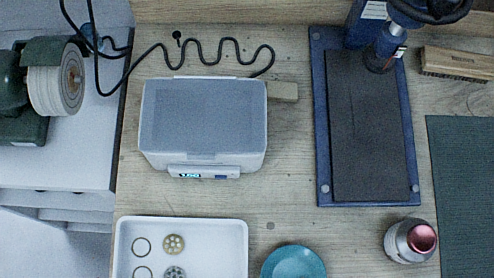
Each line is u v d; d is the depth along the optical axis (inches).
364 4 26.55
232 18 32.68
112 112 32.41
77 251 61.18
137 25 33.30
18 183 30.40
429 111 30.90
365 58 26.46
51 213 51.28
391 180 28.02
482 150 29.67
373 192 27.74
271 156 29.64
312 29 32.50
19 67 26.74
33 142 30.04
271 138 30.09
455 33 33.12
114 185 31.79
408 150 29.17
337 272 26.93
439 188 28.73
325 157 28.98
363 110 29.77
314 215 28.24
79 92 28.85
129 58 35.54
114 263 25.92
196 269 26.84
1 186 31.14
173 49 32.53
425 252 24.02
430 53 30.71
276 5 30.94
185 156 25.33
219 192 28.76
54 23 34.53
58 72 25.07
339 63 31.05
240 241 27.37
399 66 31.48
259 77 31.73
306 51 32.53
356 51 31.42
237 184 28.95
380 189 27.81
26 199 41.30
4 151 31.26
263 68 31.99
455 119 30.56
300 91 31.36
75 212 51.38
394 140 29.00
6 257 60.53
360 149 28.77
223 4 30.96
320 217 28.19
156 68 31.96
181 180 29.02
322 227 27.96
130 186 28.85
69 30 35.03
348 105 29.89
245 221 28.09
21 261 60.40
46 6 32.16
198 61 32.17
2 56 25.99
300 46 32.68
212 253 27.21
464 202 28.33
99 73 33.58
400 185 27.90
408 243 24.55
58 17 33.70
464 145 29.85
